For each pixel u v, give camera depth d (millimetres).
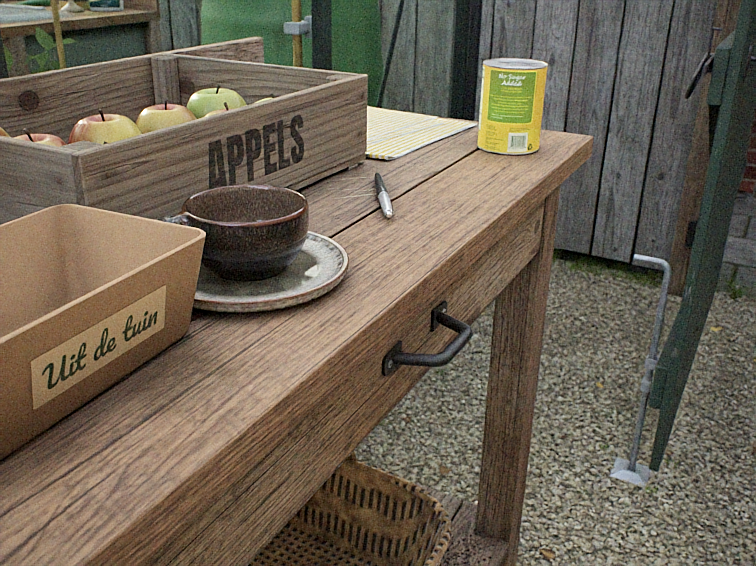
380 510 1155
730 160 1665
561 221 2860
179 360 473
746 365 2224
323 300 553
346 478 1177
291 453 527
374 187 802
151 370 462
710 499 1696
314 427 549
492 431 1166
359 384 602
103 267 522
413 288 577
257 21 1800
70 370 400
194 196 580
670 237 2693
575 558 1529
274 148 723
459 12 2134
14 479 369
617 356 2264
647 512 1656
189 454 388
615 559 1523
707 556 1533
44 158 547
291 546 1203
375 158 906
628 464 1784
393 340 644
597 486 1725
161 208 609
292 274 578
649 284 2726
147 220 498
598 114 2658
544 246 1026
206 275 574
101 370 425
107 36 2417
